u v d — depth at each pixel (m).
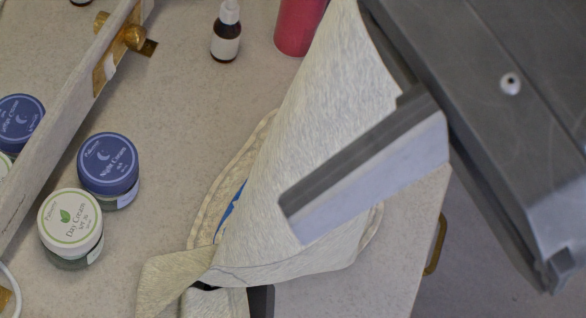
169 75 0.823
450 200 1.623
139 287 0.694
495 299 1.515
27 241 0.737
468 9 0.204
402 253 0.720
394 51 0.249
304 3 0.755
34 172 0.683
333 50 0.405
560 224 0.184
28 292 0.713
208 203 0.745
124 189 0.718
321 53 0.413
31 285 0.716
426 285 1.534
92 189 0.717
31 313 0.704
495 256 1.559
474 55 0.200
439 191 0.751
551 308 1.501
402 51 0.227
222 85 0.815
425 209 0.741
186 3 0.871
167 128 0.791
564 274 0.186
